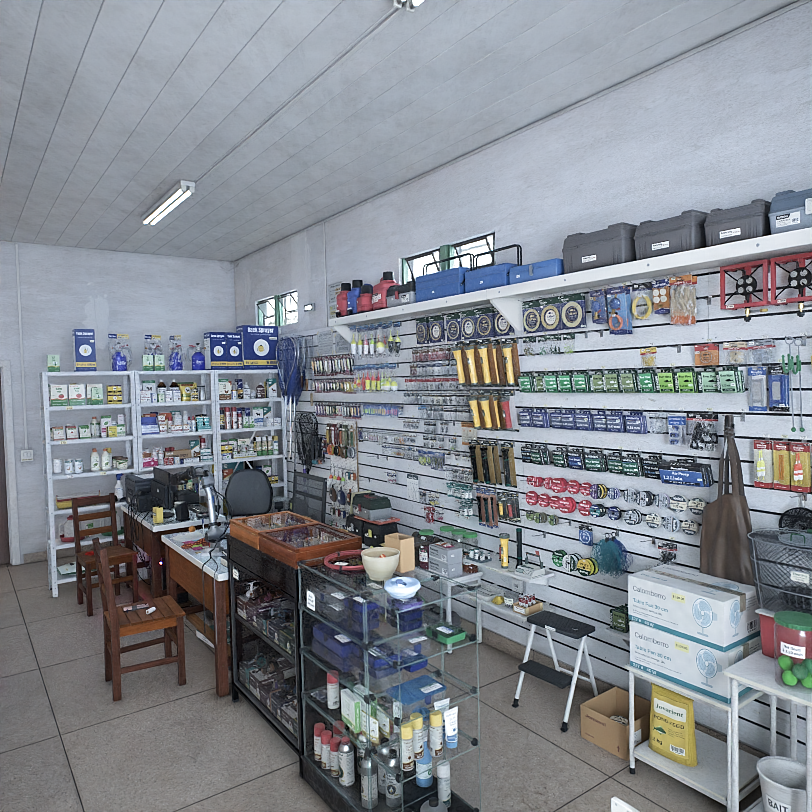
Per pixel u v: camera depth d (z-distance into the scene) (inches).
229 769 119.92
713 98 116.85
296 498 180.55
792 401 103.50
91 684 155.67
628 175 132.01
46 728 136.00
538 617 142.55
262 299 290.12
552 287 133.70
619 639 137.95
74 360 228.55
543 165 150.50
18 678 159.87
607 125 135.62
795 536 99.96
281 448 278.61
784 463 107.82
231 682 154.92
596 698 130.61
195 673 160.23
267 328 266.07
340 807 104.47
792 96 106.05
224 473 259.56
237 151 166.03
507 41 114.99
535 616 143.19
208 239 265.59
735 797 94.70
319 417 246.69
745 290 109.34
